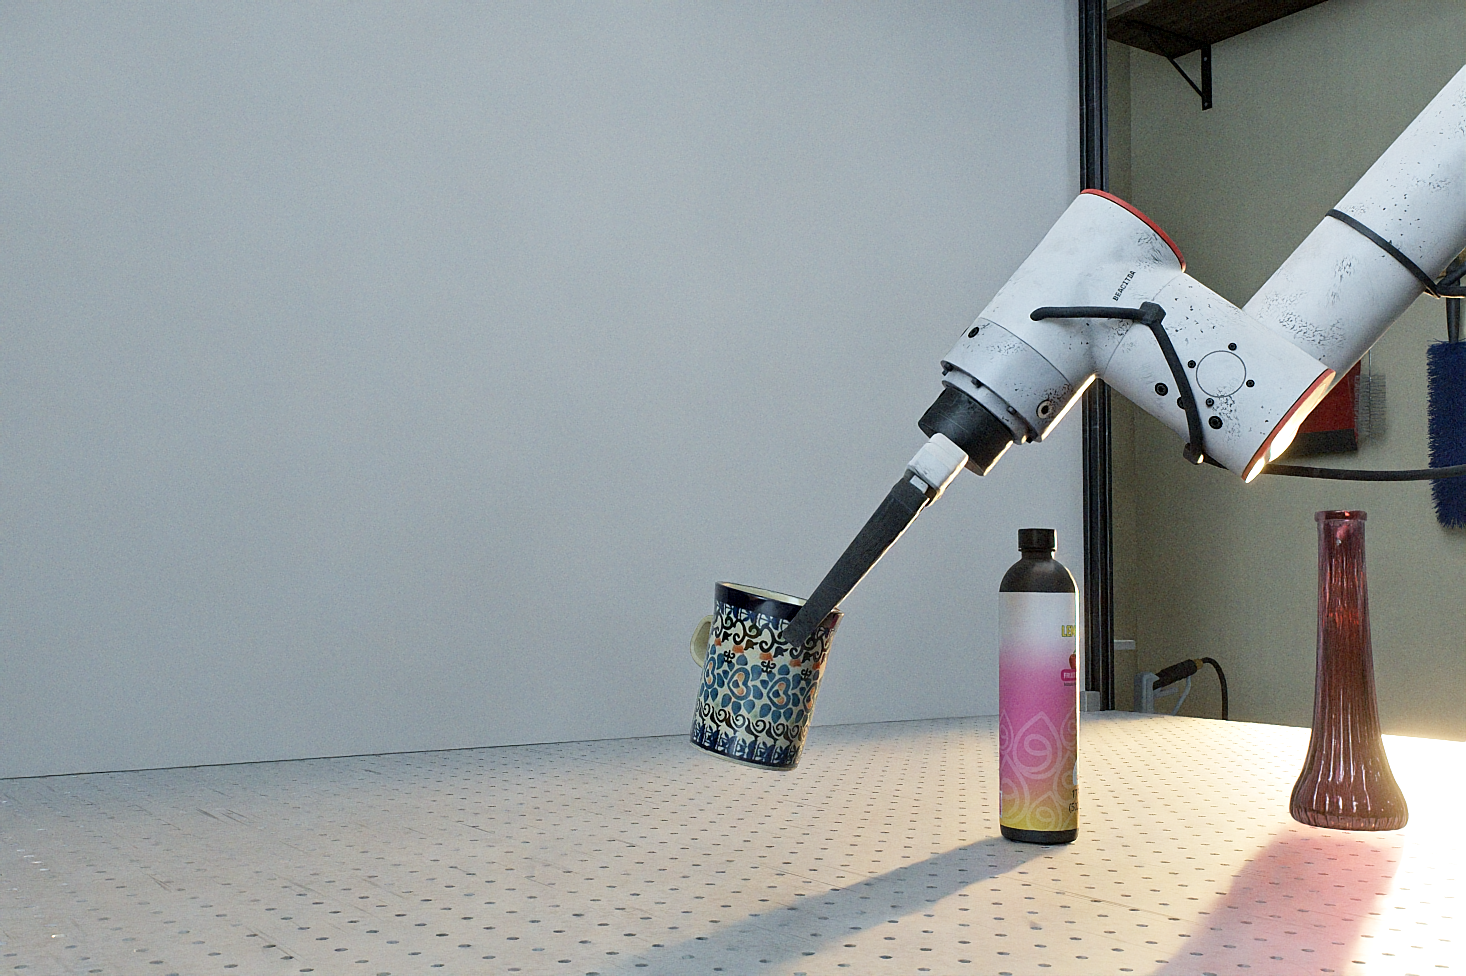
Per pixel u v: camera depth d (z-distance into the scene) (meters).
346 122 1.432
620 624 1.586
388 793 1.152
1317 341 0.886
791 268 1.757
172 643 1.307
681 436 1.648
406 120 1.470
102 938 0.676
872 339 1.829
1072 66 2.087
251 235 1.370
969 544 1.911
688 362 1.659
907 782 1.242
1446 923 0.731
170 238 1.325
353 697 1.403
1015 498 1.967
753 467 1.706
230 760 1.331
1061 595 0.957
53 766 1.243
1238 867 0.873
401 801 1.110
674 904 0.756
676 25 1.676
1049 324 0.838
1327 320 0.883
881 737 1.622
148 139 1.319
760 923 0.715
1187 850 0.928
